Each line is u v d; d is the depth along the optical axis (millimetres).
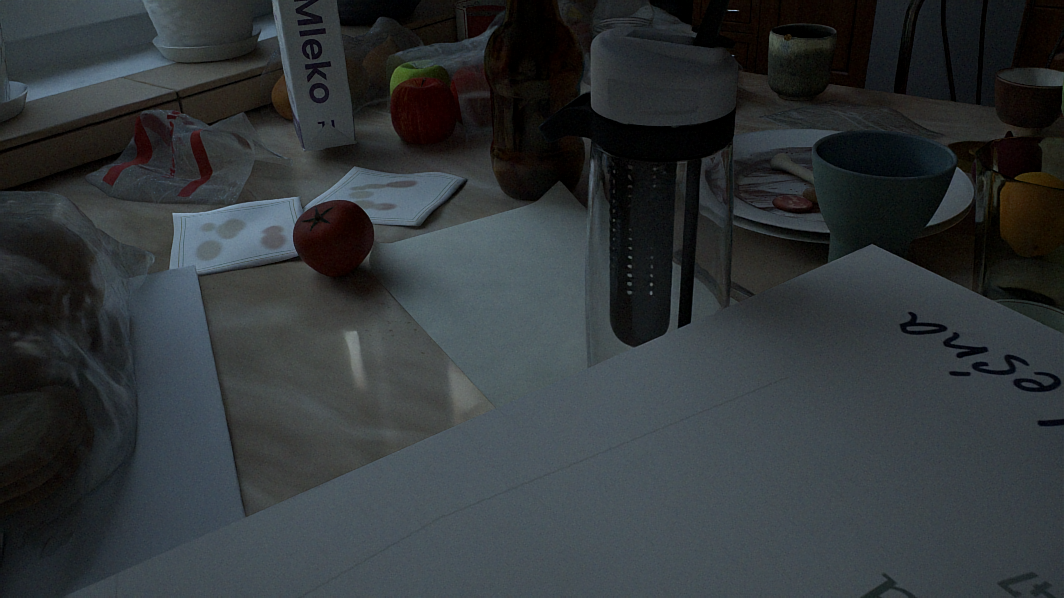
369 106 1130
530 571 294
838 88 1124
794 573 282
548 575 292
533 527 311
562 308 661
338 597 293
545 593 286
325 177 918
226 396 579
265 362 613
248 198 875
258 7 1382
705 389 367
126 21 1219
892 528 294
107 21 1183
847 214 583
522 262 730
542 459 341
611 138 409
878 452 325
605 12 1928
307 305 681
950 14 3050
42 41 1138
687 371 378
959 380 355
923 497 304
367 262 742
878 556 285
